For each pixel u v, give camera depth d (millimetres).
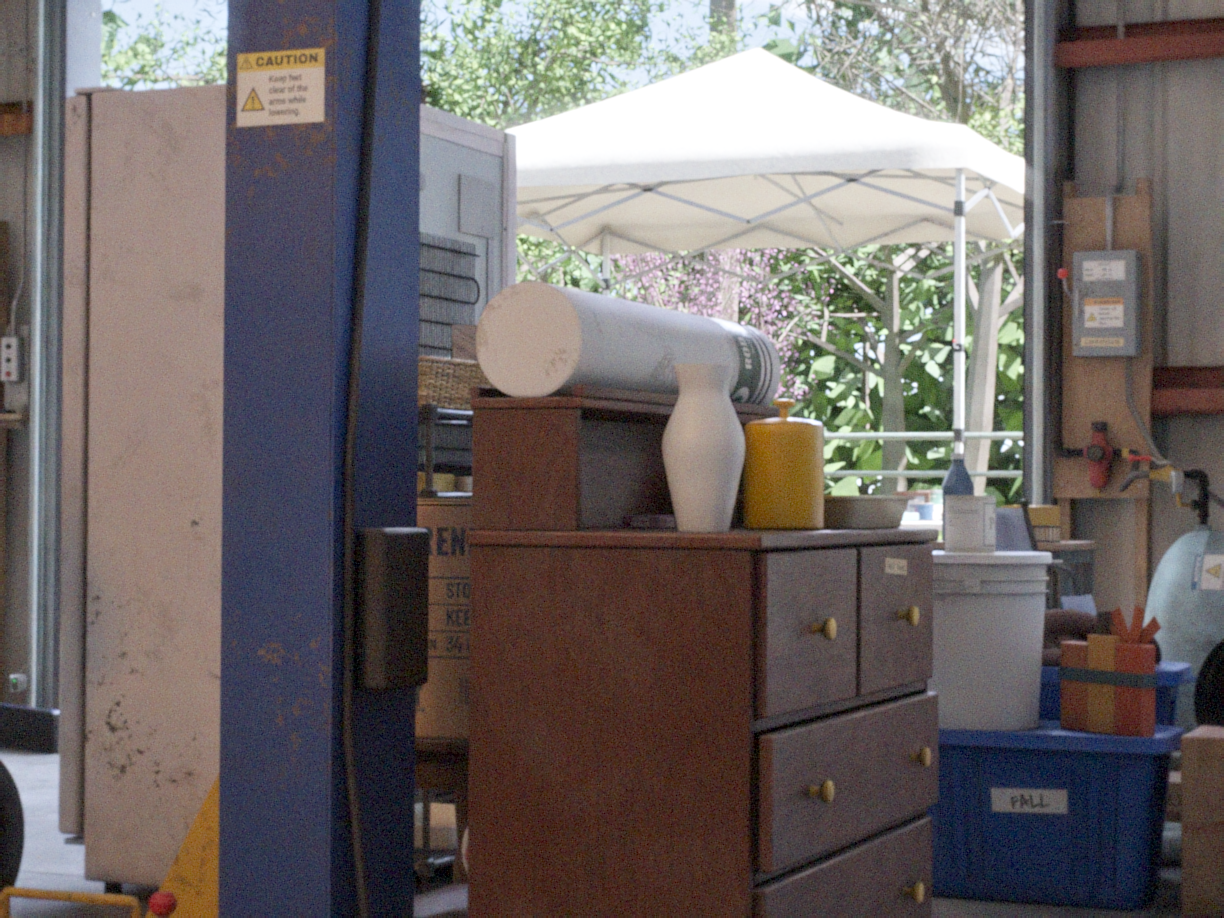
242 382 3590
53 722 7915
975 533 5200
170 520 5026
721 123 11239
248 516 3582
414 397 3761
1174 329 7684
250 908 3567
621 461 3965
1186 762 4951
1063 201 7619
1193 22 7672
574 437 3420
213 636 4980
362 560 3571
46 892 4056
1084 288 7480
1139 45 7560
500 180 5601
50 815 6406
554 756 3417
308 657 3537
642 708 3366
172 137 5043
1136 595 7523
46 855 5694
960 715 5125
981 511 5203
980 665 5111
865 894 3743
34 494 9037
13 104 9438
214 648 4978
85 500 5126
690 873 3333
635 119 11681
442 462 4921
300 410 3551
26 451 9396
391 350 3692
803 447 3690
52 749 7914
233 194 3603
